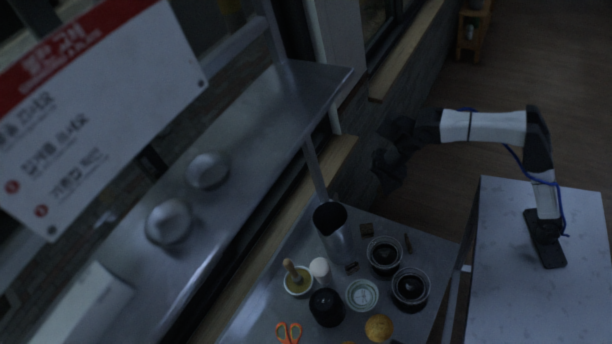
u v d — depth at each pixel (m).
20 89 0.309
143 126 0.463
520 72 2.682
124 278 0.428
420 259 0.947
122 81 0.416
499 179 1.056
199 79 0.529
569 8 3.271
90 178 0.411
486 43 3.054
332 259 0.966
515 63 2.774
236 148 0.558
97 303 0.360
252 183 0.498
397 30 1.856
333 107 1.314
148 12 0.417
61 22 0.482
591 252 0.829
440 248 0.956
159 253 0.445
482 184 1.057
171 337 0.920
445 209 1.981
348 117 1.435
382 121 0.788
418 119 0.752
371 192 2.030
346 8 1.164
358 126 1.565
